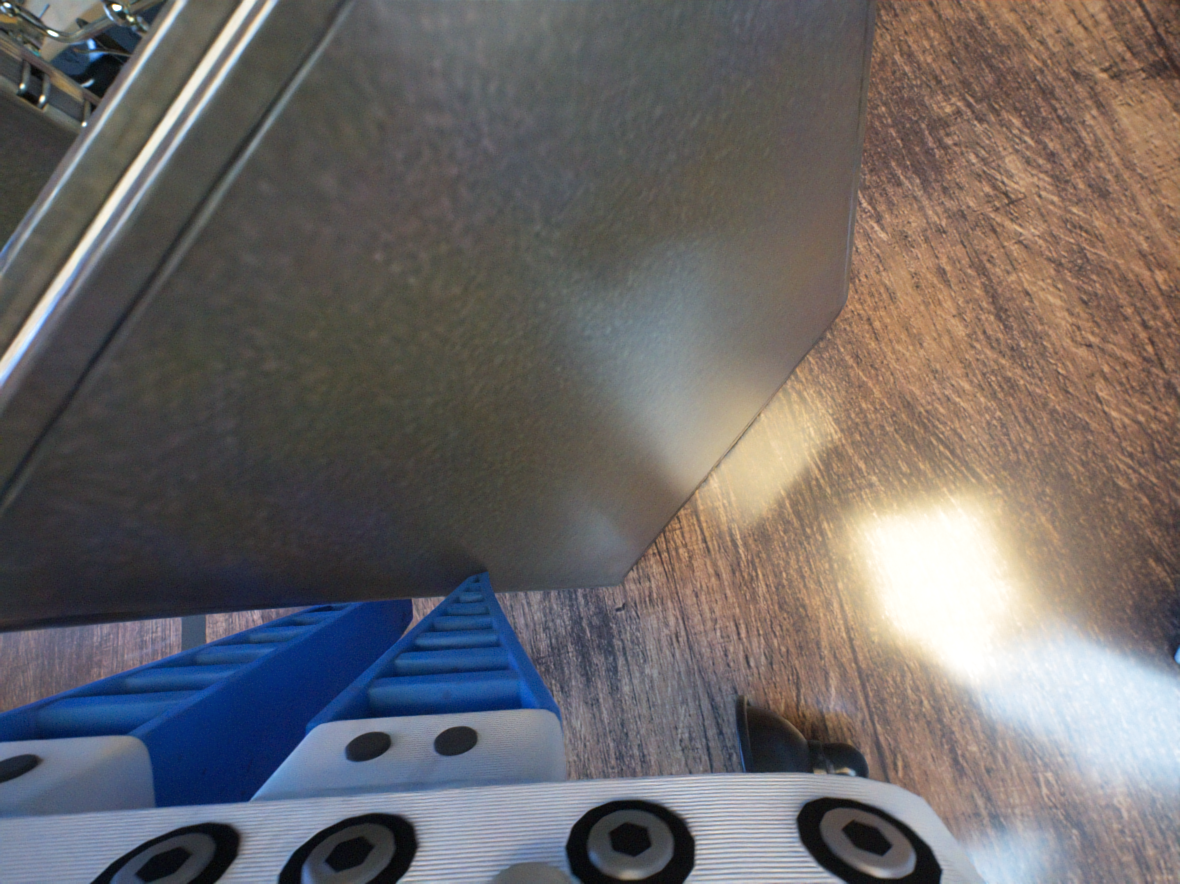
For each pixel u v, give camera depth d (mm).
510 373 107
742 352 194
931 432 234
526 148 79
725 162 116
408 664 84
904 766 214
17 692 434
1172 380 208
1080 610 204
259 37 51
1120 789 191
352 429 87
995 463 223
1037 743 201
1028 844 196
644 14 79
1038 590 210
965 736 209
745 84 105
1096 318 221
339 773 53
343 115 60
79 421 59
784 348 227
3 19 302
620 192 98
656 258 119
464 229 80
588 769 259
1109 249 224
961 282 242
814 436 251
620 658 264
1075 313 224
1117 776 191
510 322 99
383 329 80
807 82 120
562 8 70
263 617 354
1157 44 232
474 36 64
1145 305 216
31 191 157
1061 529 211
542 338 108
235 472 77
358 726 62
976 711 209
